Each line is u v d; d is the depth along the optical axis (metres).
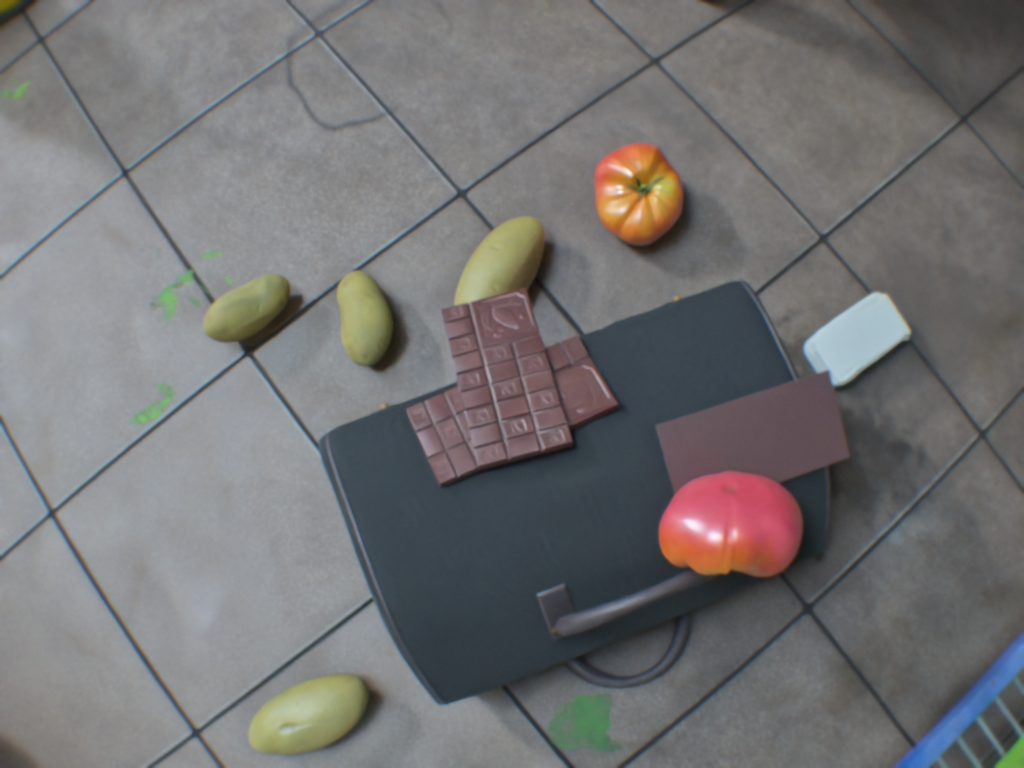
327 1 1.122
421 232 1.047
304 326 1.024
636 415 0.775
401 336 1.020
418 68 1.096
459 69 1.095
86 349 1.022
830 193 1.055
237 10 1.124
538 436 0.756
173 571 0.965
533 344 0.798
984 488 0.975
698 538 0.671
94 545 0.971
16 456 0.994
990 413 0.994
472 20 1.112
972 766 0.903
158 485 0.986
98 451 0.995
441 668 0.771
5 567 0.965
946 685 0.926
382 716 0.930
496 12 1.114
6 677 0.936
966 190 1.058
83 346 1.023
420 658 0.761
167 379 1.013
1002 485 0.975
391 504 0.760
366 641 0.948
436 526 0.754
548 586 0.757
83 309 1.033
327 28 1.115
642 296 1.028
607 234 1.044
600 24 1.109
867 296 1.026
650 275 1.033
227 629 0.951
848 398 1.000
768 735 0.921
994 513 0.968
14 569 0.964
